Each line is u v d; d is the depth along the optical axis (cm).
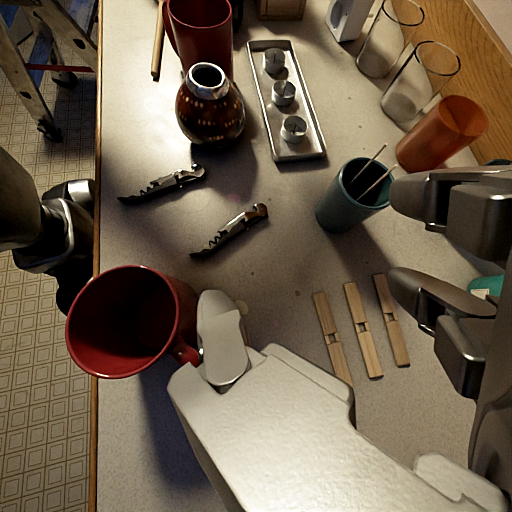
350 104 37.9
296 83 37.6
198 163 31.5
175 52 35.0
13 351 96.9
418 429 24.1
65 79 135.9
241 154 32.7
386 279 28.6
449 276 30.0
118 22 38.4
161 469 21.0
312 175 32.8
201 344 6.4
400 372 25.7
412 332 27.3
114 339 20.1
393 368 25.8
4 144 125.9
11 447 87.4
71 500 84.5
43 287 105.7
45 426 90.3
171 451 21.5
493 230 6.0
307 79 38.7
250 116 35.0
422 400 25.1
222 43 28.3
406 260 30.1
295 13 42.0
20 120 131.5
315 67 39.8
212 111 25.5
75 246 40.0
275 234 29.4
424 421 24.4
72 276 41.8
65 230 39.7
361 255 29.7
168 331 24.3
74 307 15.9
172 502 20.4
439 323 9.2
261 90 36.4
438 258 30.7
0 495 83.0
